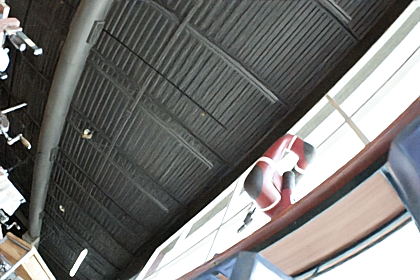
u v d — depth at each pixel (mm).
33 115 5809
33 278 1637
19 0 3803
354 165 619
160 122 3974
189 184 4933
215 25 3386
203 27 3471
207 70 3786
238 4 3146
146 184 5308
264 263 500
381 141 559
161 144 4726
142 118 4586
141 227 6131
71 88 3839
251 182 1123
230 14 3257
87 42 3255
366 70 2308
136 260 6326
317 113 2760
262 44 3308
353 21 2667
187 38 3648
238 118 3971
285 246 831
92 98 4800
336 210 698
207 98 4003
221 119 4044
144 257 5485
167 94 4204
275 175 1265
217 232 2483
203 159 4003
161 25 3643
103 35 4078
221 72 3718
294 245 815
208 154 4472
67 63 3417
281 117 3686
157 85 4207
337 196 648
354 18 2641
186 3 3348
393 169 301
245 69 3427
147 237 6237
